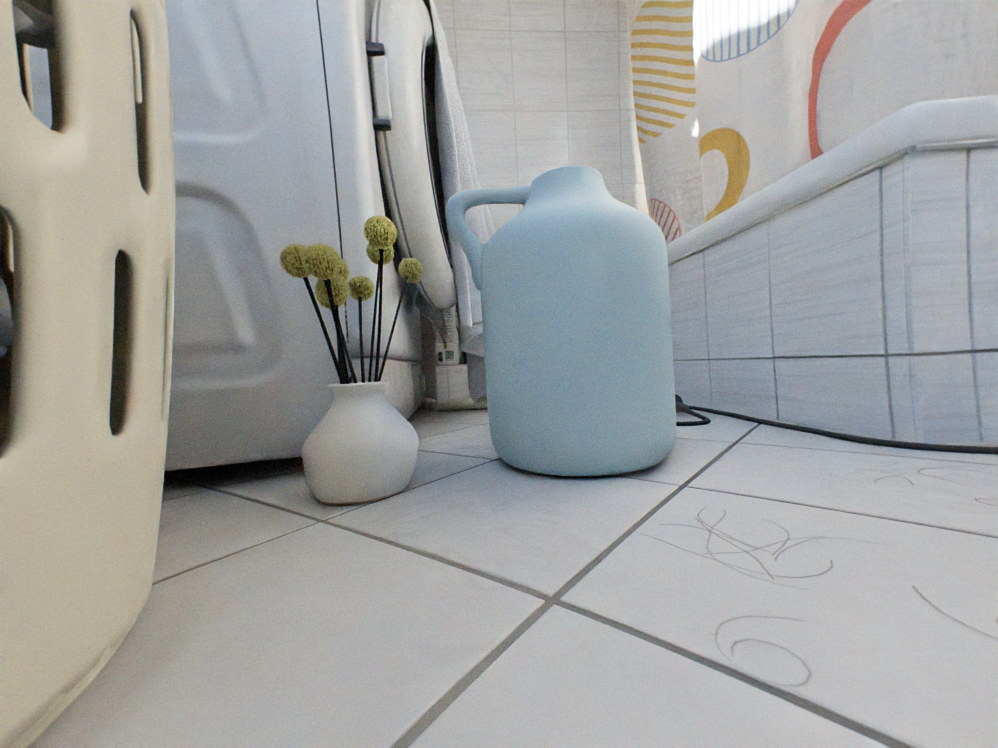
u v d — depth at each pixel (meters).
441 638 0.180
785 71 0.721
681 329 0.882
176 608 0.226
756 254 0.669
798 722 0.139
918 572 0.225
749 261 0.684
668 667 0.159
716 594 0.203
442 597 0.209
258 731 0.146
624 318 0.375
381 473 0.359
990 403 0.474
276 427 0.464
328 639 0.187
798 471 0.395
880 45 0.590
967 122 0.468
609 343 0.372
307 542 0.290
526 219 0.398
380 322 0.396
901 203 0.475
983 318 0.475
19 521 0.135
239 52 0.471
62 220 0.145
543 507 0.322
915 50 0.576
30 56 0.449
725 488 0.352
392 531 0.295
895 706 0.147
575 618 0.188
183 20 0.463
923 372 0.468
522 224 0.397
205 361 0.463
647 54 1.076
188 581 0.253
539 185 0.444
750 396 0.697
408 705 0.149
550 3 1.240
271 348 0.470
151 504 0.202
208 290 0.461
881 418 0.503
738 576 0.218
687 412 0.734
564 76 1.242
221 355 0.465
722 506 0.312
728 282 0.733
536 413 0.385
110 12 0.171
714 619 0.186
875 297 0.501
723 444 0.513
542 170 1.233
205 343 0.461
